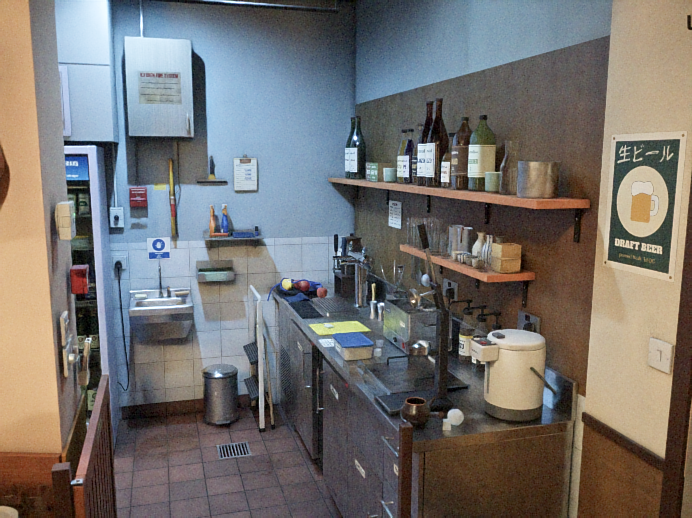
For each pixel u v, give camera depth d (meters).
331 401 3.151
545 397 2.368
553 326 2.338
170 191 4.209
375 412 2.363
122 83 4.077
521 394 2.188
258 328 4.109
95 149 3.543
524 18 2.432
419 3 3.374
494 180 2.445
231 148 4.337
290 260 4.581
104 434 2.436
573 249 2.205
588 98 2.093
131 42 3.865
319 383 3.576
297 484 3.552
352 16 4.427
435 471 2.098
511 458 2.177
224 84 4.257
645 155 1.858
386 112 3.928
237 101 4.298
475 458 2.135
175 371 4.472
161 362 4.434
